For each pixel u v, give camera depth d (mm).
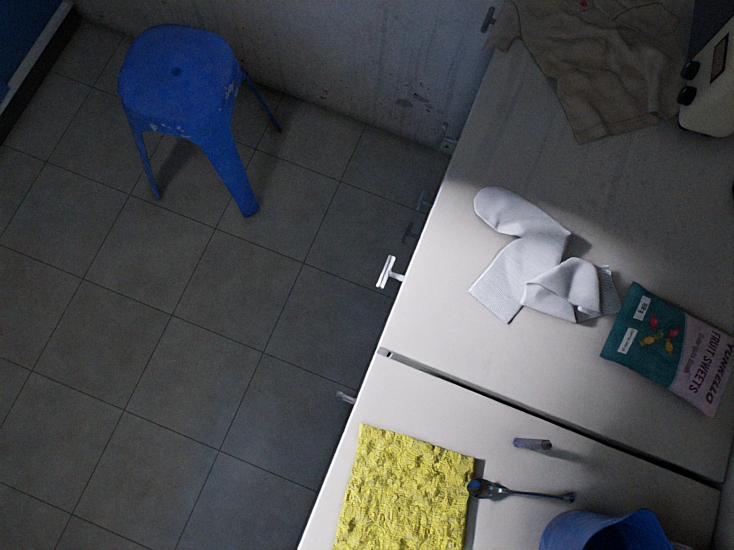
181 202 1708
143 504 1479
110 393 1552
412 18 1291
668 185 830
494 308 768
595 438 778
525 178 825
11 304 1608
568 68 860
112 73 1819
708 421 740
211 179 1732
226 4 1507
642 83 870
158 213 1697
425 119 1654
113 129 1766
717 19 789
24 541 1446
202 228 1689
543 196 818
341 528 685
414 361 760
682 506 711
